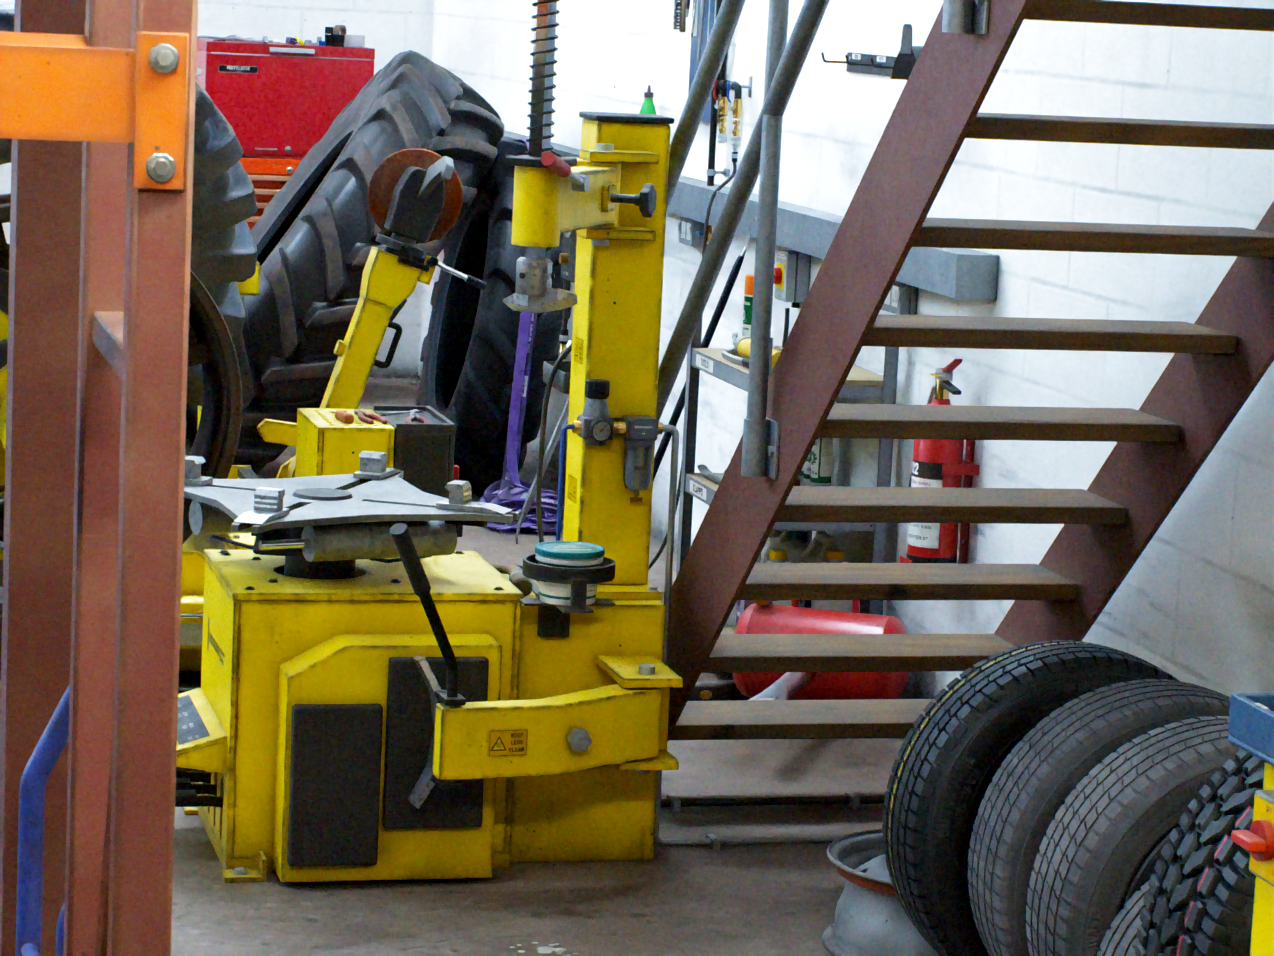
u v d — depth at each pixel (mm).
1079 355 6897
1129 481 6277
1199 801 4614
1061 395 6992
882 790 7129
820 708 7033
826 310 5644
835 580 6416
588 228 6277
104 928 2431
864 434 5891
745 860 6495
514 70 12356
